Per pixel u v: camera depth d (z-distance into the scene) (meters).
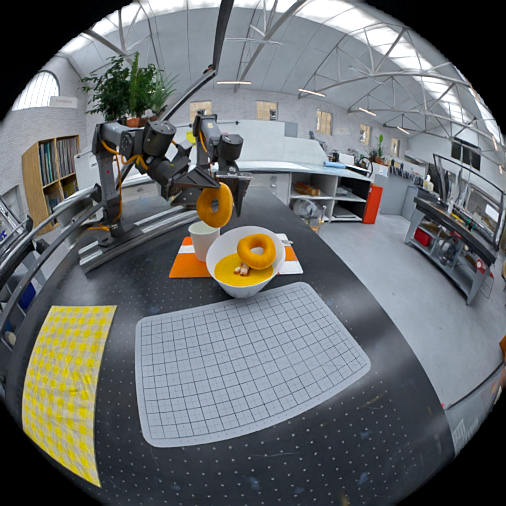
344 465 0.134
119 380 0.258
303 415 0.233
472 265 1.306
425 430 0.118
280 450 0.182
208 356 0.330
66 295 0.420
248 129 2.728
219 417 0.231
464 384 0.507
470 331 0.935
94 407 0.188
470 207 7.836
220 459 0.167
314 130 9.572
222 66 5.428
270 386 0.282
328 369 0.300
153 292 0.470
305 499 0.088
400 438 0.137
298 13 1.648
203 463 0.157
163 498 0.073
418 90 3.761
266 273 0.470
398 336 0.337
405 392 0.218
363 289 0.482
